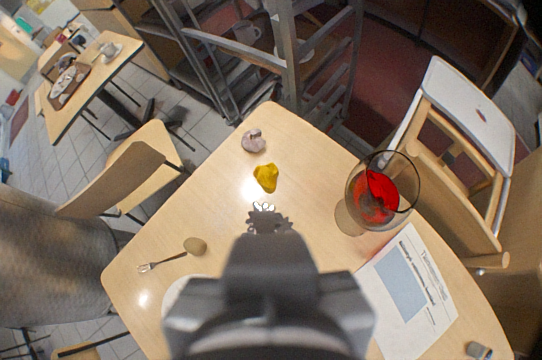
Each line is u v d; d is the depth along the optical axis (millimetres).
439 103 338
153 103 1827
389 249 335
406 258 312
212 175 541
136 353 1177
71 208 629
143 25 1090
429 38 883
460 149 338
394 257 325
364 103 1148
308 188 446
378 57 1185
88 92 947
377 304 310
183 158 1513
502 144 215
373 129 1083
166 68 1519
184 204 544
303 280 61
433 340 216
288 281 62
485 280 336
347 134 1143
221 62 1375
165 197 1467
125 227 1516
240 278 66
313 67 609
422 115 374
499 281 247
